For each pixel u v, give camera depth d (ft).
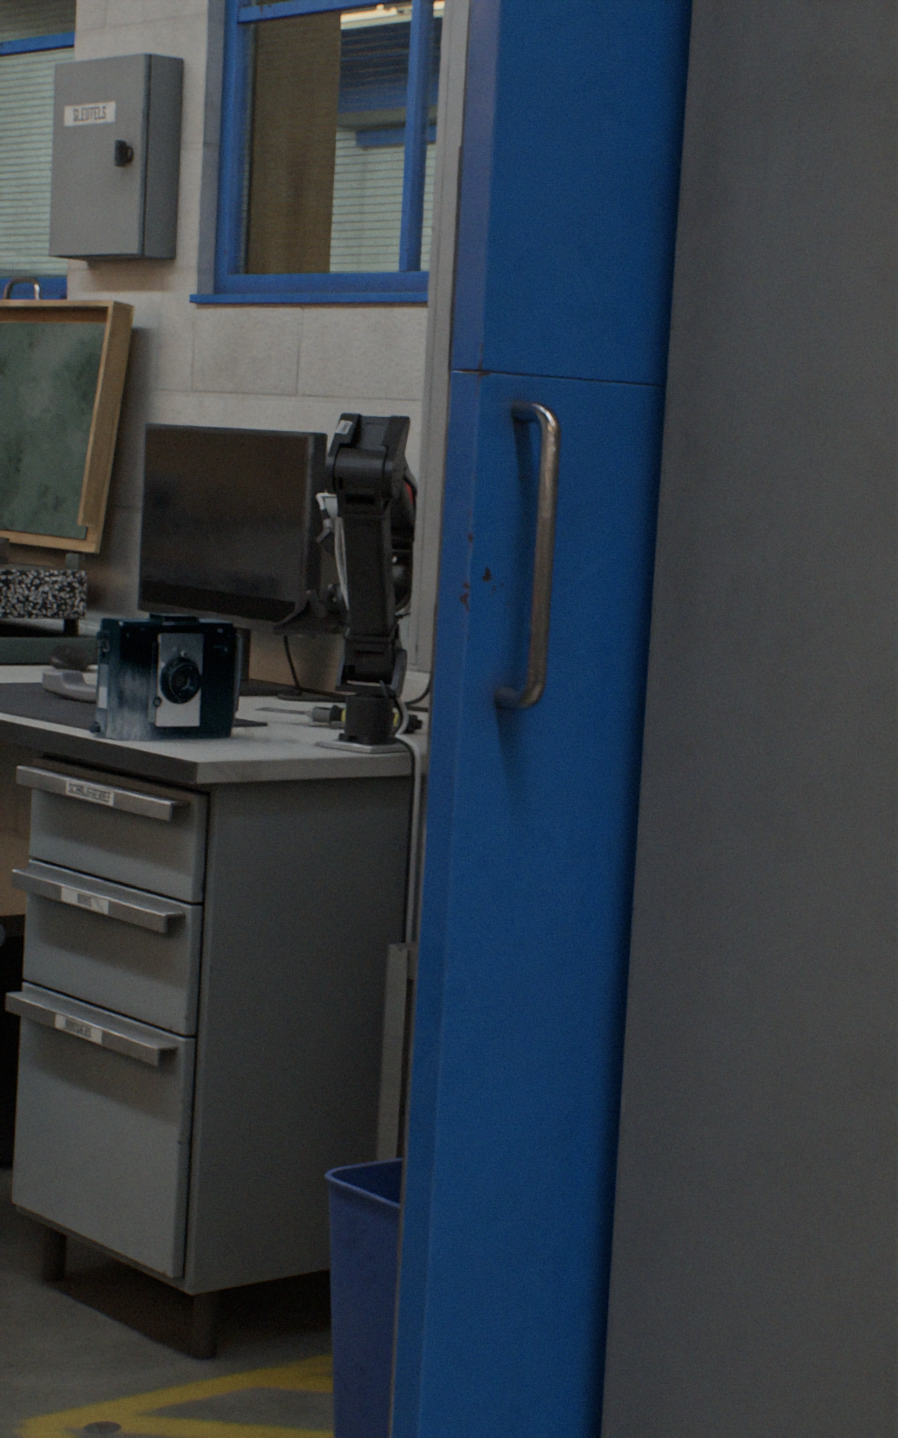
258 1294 12.110
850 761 7.186
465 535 7.461
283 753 11.166
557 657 7.695
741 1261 7.532
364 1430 9.057
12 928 14.010
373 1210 8.934
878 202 7.084
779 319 7.356
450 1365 7.734
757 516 7.430
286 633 11.956
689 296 7.618
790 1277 7.392
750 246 7.436
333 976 11.369
